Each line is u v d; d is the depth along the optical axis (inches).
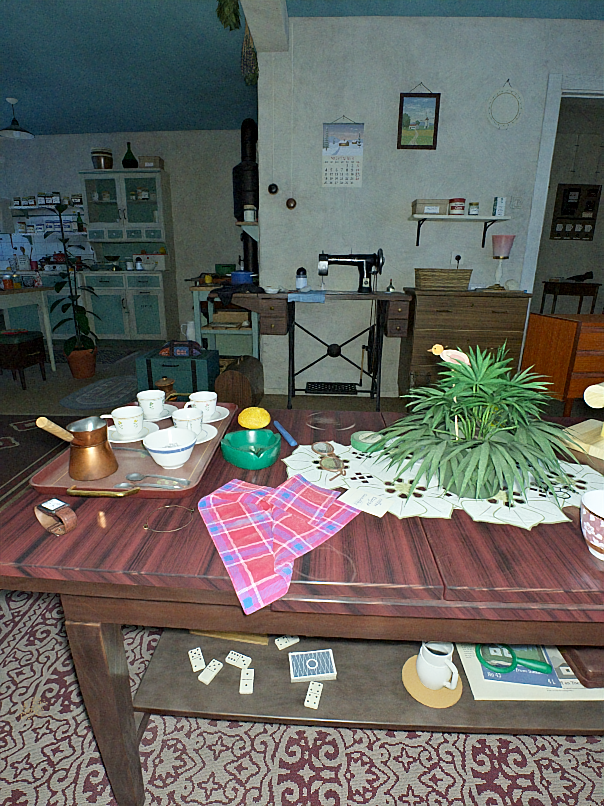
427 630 21.29
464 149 104.45
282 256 114.84
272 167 108.07
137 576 19.38
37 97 143.20
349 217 110.90
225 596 19.63
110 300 190.29
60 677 38.66
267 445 32.18
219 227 196.56
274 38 93.74
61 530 22.04
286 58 100.51
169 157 188.44
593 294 183.72
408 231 111.13
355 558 20.48
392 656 34.07
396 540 21.85
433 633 21.33
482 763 32.06
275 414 40.00
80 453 26.69
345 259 103.88
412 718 29.18
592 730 28.16
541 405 118.91
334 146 105.54
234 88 138.31
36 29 99.97
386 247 112.66
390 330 101.52
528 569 19.71
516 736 33.99
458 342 102.18
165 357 109.72
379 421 38.49
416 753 32.86
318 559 20.40
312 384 117.20
